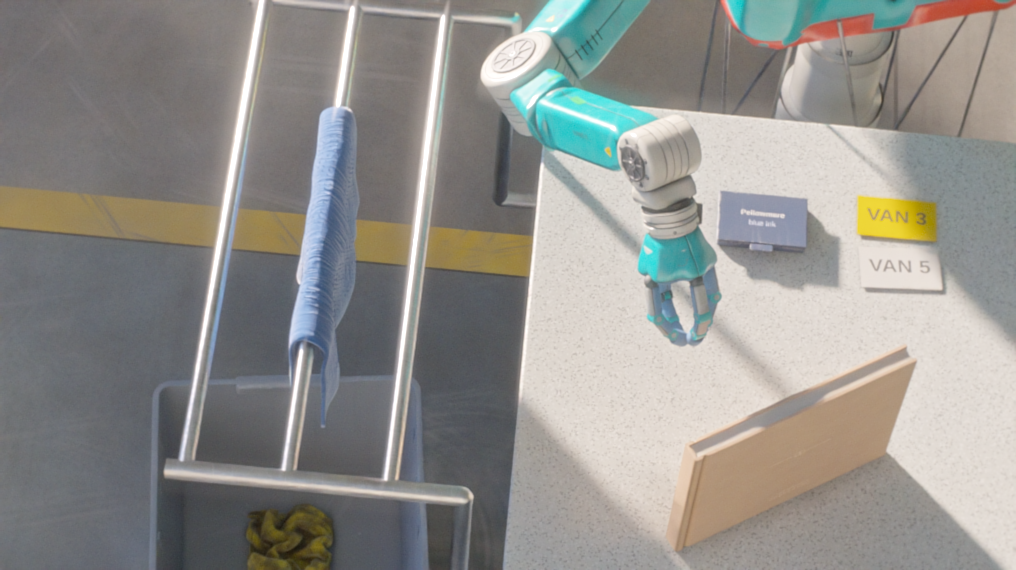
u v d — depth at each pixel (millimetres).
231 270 4209
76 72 4412
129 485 3985
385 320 4170
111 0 4501
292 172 4320
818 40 3285
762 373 3116
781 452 2897
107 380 4085
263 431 3895
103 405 4060
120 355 4111
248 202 4283
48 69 4413
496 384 4115
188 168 4315
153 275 4196
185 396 3810
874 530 3007
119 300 4167
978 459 3065
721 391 3100
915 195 3271
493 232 4273
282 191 4298
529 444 3048
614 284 3176
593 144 2807
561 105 2857
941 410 3100
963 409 3102
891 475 3048
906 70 4500
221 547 3929
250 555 3875
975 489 3043
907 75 4494
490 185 4325
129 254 4216
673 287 3178
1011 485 3048
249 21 4490
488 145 4369
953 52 4526
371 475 4006
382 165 4337
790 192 3264
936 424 3089
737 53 4502
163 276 4196
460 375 4121
